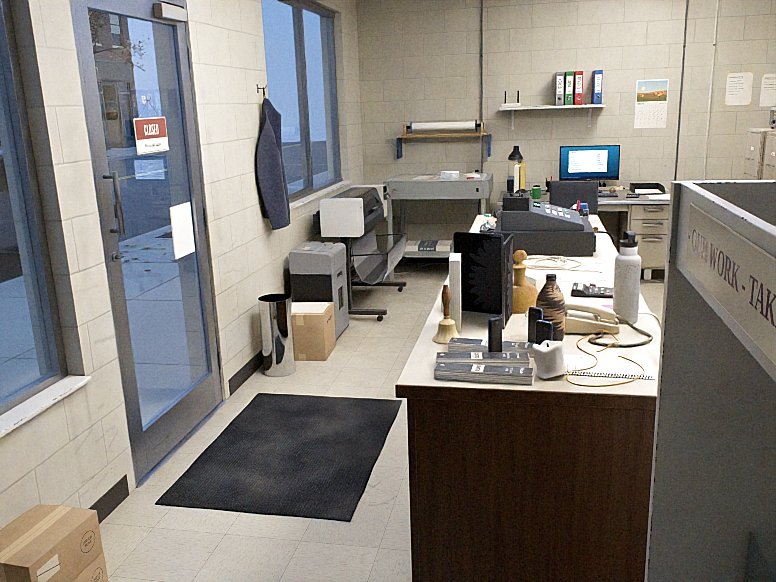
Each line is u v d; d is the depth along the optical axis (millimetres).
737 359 1233
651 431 1610
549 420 1651
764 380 1233
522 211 2999
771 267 718
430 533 1790
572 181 5980
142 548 2706
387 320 5457
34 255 2624
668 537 1341
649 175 6746
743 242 814
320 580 2486
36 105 2520
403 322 5393
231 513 2919
